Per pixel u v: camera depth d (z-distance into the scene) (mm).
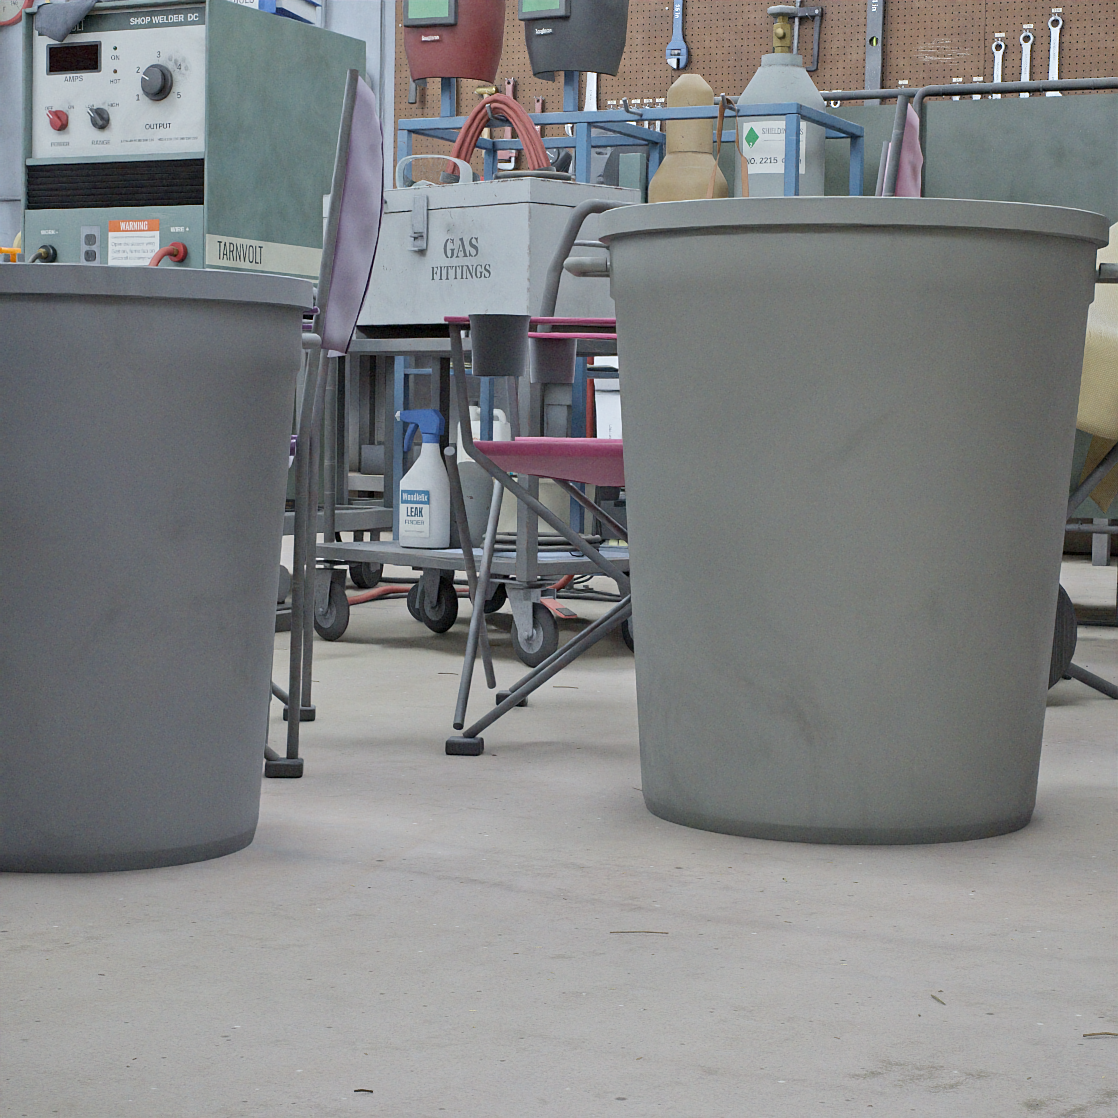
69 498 2356
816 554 2605
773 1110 1632
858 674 2616
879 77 8535
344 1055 1752
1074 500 4030
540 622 4382
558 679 4229
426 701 3879
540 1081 1693
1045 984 2008
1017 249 2592
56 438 2346
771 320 2587
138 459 2371
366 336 4799
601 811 2841
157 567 2398
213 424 2418
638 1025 1852
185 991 1935
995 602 2652
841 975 2029
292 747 3071
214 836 2495
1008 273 2588
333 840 2621
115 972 1995
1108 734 3614
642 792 2864
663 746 2767
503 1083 1686
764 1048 1791
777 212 2554
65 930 2150
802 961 2079
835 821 2641
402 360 5230
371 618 5388
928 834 2656
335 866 2473
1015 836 2718
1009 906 2327
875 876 2468
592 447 3254
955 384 2586
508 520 5274
